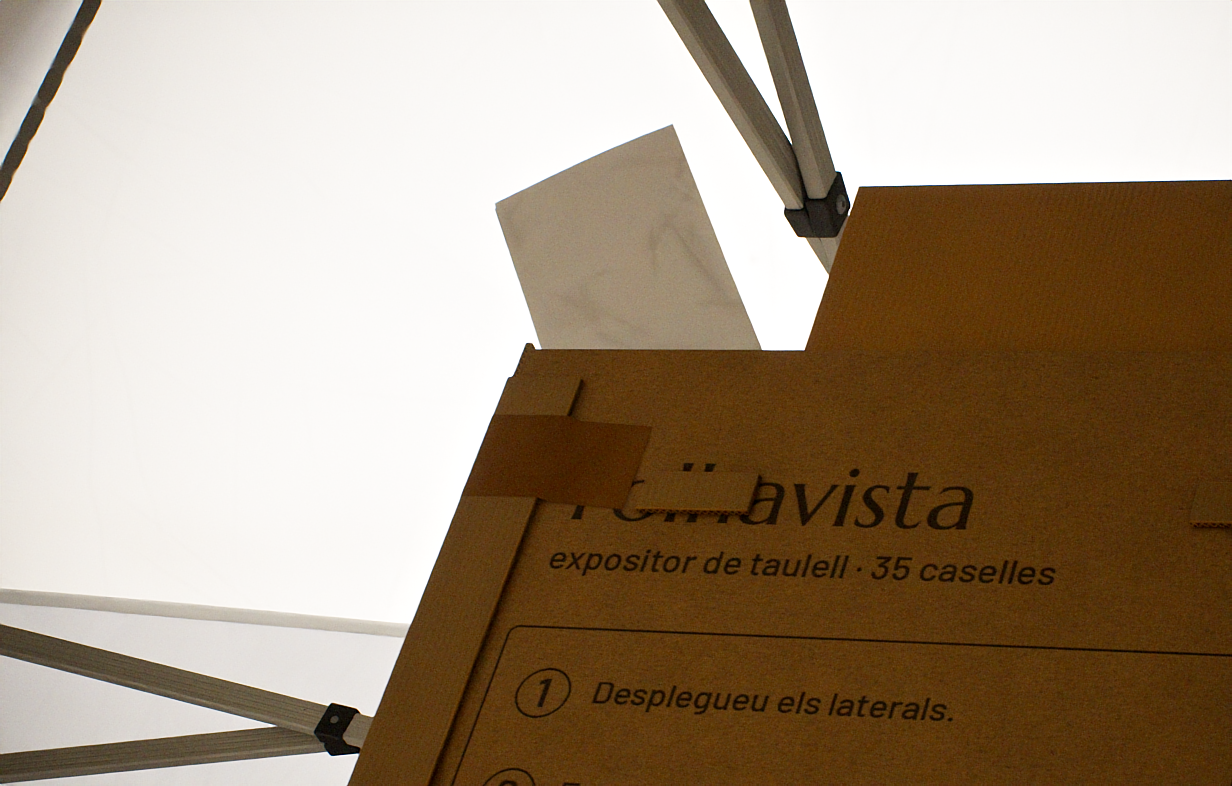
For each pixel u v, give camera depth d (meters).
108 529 3.481
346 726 3.256
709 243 1.645
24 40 3.143
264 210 3.166
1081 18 2.759
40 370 3.394
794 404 1.536
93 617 3.535
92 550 3.510
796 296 3.006
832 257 2.428
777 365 1.554
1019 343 1.522
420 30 3.017
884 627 1.439
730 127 2.946
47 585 3.572
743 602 1.473
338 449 3.284
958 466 1.482
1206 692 1.365
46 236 3.282
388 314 3.172
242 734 3.318
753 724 1.429
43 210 3.261
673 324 1.619
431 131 3.065
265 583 3.433
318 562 3.383
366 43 3.048
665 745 1.438
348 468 3.295
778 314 3.020
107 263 3.279
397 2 3.012
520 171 3.055
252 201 3.167
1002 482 1.468
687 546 1.504
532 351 1.612
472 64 3.011
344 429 3.263
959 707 1.400
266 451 3.321
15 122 3.208
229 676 3.422
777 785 1.405
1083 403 1.481
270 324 3.235
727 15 2.898
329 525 3.344
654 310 1.629
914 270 1.571
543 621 1.503
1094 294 1.526
